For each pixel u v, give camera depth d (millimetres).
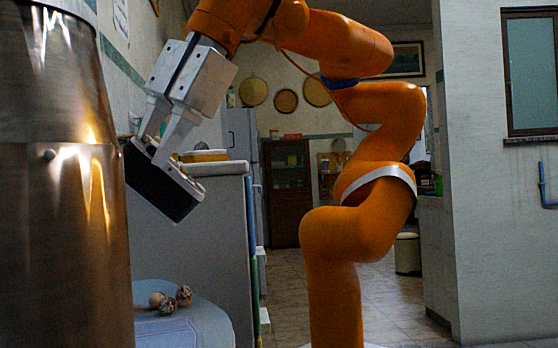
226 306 1126
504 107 2924
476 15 2910
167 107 740
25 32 342
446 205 2979
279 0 723
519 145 2932
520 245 2931
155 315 750
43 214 334
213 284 1123
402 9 6801
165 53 733
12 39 336
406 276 4826
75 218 351
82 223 356
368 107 1016
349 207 878
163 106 736
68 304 344
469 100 2906
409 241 4851
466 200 2904
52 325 335
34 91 339
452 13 2898
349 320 885
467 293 2904
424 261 3522
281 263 5957
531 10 2955
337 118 7480
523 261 2933
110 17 1983
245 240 1129
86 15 1587
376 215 835
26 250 326
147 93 2779
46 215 335
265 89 7335
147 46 2911
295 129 7427
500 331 2921
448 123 2896
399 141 987
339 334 881
